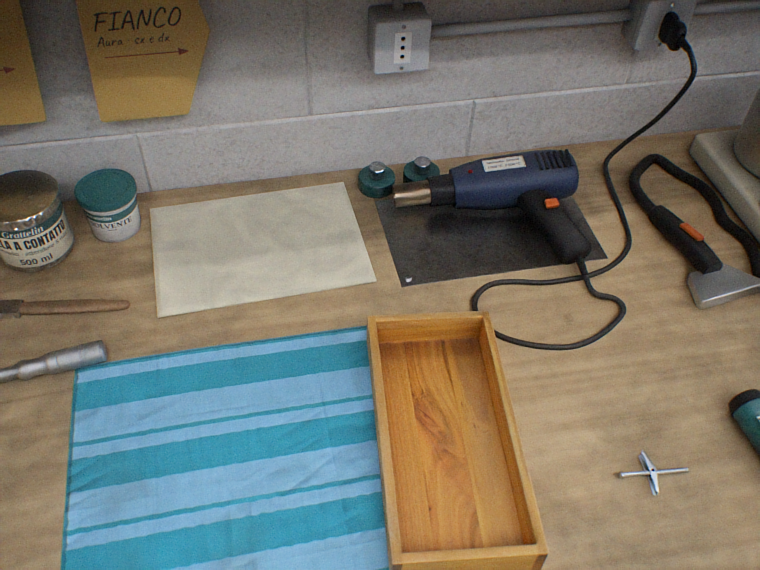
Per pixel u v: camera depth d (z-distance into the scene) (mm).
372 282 1025
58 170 1087
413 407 880
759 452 846
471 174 1093
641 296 1024
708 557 780
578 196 1160
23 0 904
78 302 973
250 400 892
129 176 1048
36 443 848
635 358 952
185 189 1146
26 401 884
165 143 1091
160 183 1141
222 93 1051
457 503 801
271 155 1146
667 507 817
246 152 1132
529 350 956
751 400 864
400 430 858
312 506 805
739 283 1013
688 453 862
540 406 900
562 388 918
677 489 832
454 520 788
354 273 1031
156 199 1128
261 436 860
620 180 1189
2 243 982
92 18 904
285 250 1057
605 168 1193
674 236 1069
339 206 1122
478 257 1063
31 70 935
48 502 801
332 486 821
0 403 882
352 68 1065
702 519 809
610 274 1050
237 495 811
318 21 1003
